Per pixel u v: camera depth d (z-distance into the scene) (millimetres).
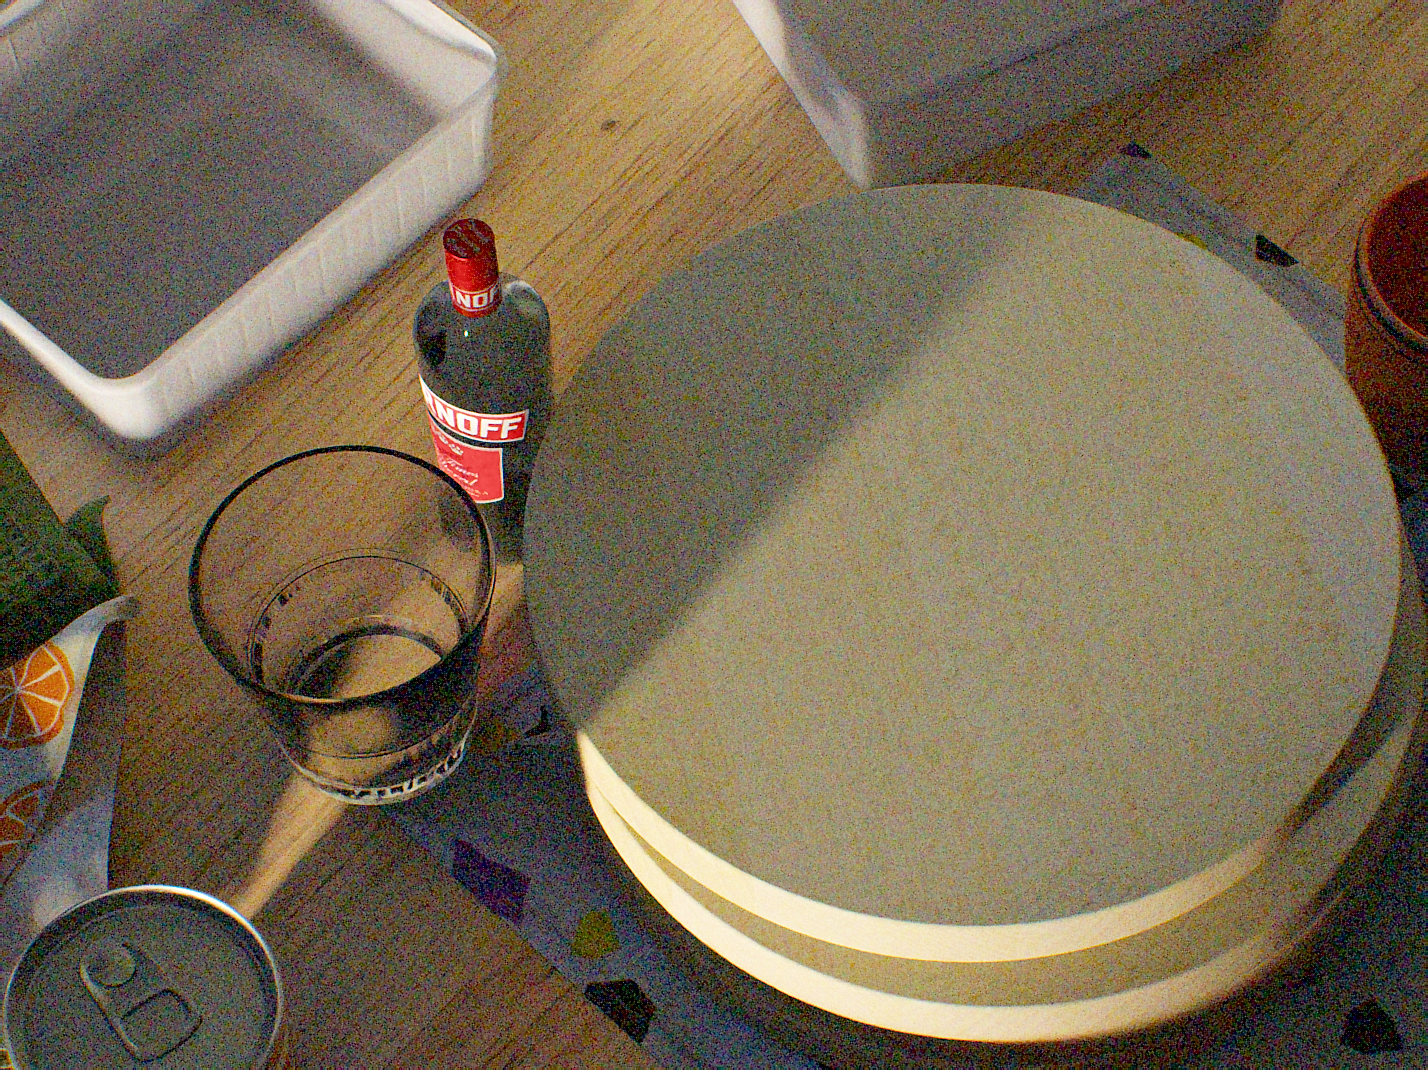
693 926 1035
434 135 1245
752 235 1109
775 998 1053
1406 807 1106
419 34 1267
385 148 1242
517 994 1083
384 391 1193
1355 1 1263
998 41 1258
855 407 1077
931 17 1265
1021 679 1029
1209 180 1226
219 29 1270
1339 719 1020
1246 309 1090
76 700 1113
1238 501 1057
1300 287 1202
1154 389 1077
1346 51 1252
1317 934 1049
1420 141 1232
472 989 1085
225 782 1122
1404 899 1090
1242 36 1257
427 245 1221
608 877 1101
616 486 1065
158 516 1171
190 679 1140
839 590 1045
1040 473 1063
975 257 1103
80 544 1146
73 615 1138
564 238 1221
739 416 1076
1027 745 1019
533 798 1115
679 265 1215
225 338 1205
